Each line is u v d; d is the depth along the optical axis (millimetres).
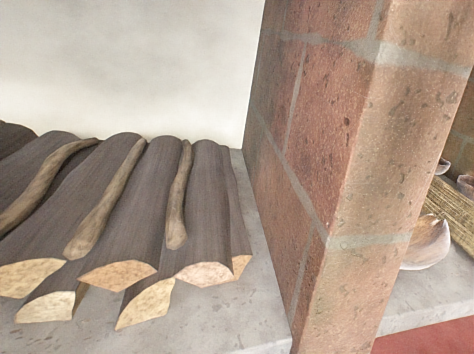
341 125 274
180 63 705
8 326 295
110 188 420
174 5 661
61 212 362
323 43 336
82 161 527
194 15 682
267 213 491
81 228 324
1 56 591
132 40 655
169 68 700
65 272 310
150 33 662
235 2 704
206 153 597
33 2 581
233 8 706
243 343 317
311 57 369
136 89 690
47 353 279
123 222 361
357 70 257
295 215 365
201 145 637
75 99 654
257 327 337
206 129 781
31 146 498
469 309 460
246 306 359
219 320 335
